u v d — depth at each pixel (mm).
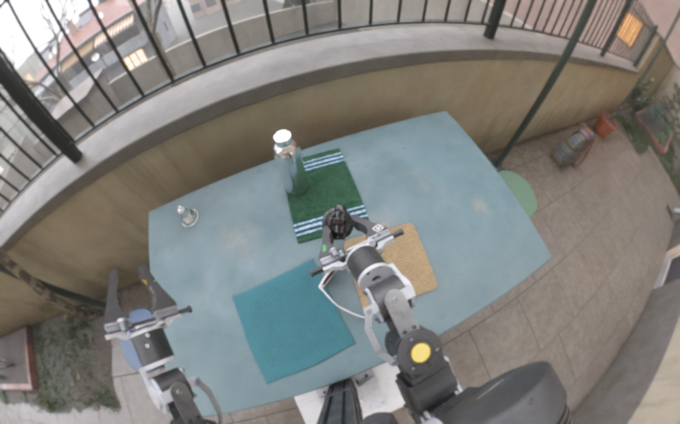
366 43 763
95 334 216
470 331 1188
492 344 1142
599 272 1240
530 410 98
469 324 1205
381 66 752
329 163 773
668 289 831
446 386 282
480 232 658
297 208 706
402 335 295
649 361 572
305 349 543
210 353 537
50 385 902
